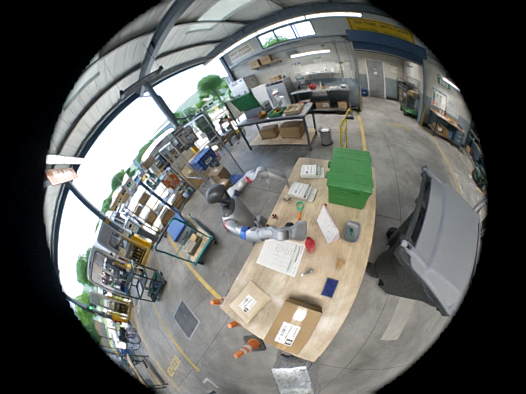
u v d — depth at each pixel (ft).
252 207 7.435
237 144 13.493
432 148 3.629
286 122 8.991
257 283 2.348
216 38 5.826
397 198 4.198
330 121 9.914
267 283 2.283
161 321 4.351
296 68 8.982
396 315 1.579
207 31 3.739
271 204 7.053
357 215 2.343
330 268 2.013
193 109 53.483
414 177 4.034
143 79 2.580
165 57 4.348
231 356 2.678
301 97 12.136
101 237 4.644
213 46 7.620
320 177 3.260
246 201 7.887
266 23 4.204
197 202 10.018
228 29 4.697
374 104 9.687
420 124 4.964
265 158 9.771
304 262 2.283
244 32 5.606
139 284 4.955
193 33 3.105
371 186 1.850
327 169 3.354
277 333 1.287
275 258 2.547
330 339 1.135
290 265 2.348
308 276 2.091
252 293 2.186
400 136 5.801
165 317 4.567
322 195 2.975
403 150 5.165
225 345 3.152
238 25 4.400
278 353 1.712
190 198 10.912
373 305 2.480
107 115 3.770
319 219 2.527
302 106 6.613
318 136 9.095
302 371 0.804
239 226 2.355
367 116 8.619
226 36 6.193
